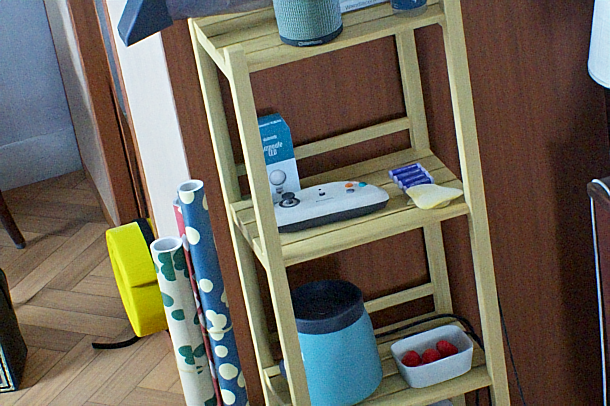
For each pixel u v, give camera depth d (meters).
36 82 3.743
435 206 2.110
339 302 2.224
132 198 3.309
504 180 2.380
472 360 2.272
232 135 2.227
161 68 2.224
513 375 2.519
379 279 2.382
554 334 2.512
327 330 2.166
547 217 2.426
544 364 2.528
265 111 2.227
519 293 2.464
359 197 2.116
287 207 2.120
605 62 1.993
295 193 2.151
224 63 1.982
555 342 2.518
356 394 2.206
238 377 2.216
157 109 2.368
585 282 2.492
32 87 3.745
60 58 3.593
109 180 3.281
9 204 3.738
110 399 2.978
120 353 3.110
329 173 2.252
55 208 3.684
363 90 2.258
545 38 2.310
